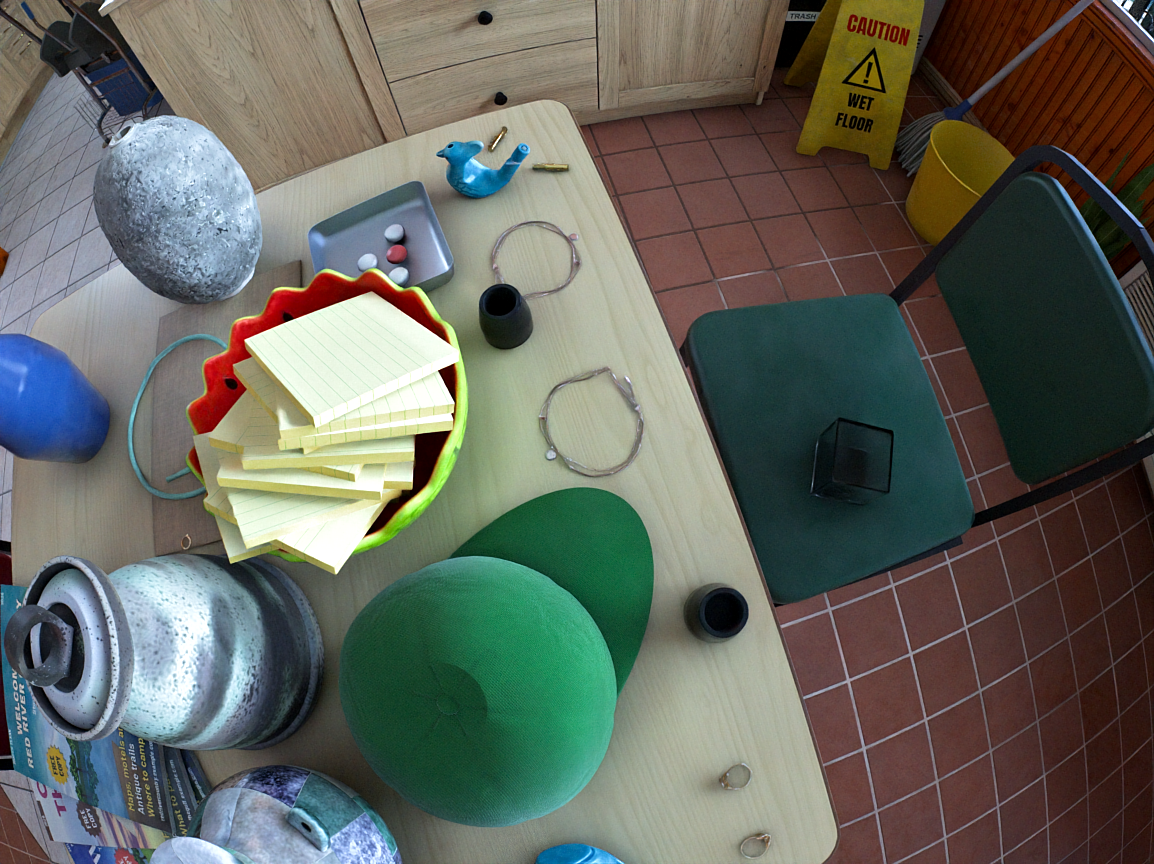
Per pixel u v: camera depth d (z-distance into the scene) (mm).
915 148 1357
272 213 518
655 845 327
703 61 1323
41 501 425
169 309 488
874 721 980
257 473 297
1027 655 988
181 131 334
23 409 325
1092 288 415
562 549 376
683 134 1483
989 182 1238
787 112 1514
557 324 456
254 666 299
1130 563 1024
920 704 981
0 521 1186
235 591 316
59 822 300
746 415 718
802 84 1541
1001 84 1259
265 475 298
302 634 361
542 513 389
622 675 360
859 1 1032
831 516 671
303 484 300
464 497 414
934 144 1231
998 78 1062
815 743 345
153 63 843
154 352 472
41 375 342
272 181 1337
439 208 503
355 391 300
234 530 305
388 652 283
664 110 1509
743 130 1486
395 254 471
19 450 341
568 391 437
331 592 393
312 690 356
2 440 321
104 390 462
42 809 302
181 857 184
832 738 976
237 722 284
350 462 310
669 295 1306
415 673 275
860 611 1058
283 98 1105
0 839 805
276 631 331
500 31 1114
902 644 1028
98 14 1115
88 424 410
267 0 845
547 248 481
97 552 406
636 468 416
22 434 333
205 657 265
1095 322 420
